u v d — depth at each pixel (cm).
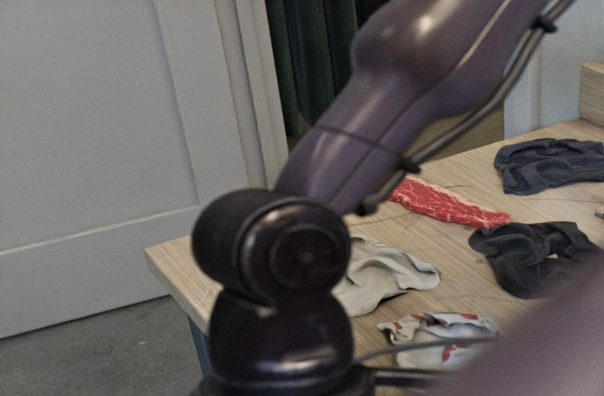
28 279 208.8
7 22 180.4
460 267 83.9
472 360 10.1
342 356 40.4
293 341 39.5
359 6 251.2
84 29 186.0
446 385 9.8
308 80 248.5
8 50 183.2
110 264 213.8
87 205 205.8
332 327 40.2
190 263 88.1
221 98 201.8
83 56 188.7
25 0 179.4
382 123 40.8
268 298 38.7
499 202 92.7
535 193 93.4
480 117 43.0
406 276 82.2
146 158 204.8
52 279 210.8
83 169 201.2
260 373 39.3
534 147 99.5
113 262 213.8
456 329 75.3
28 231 204.4
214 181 211.6
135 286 219.0
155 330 213.1
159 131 202.5
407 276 82.2
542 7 43.3
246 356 39.3
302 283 38.6
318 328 39.9
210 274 41.0
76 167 200.4
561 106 111.9
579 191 93.2
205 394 41.0
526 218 89.8
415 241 88.1
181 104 199.4
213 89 200.1
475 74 41.4
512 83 43.4
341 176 40.2
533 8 42.8
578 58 106.2
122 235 211.0
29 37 183.2
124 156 202.8
